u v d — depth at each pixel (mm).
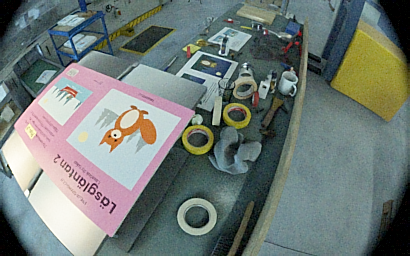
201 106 811
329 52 2453
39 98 354
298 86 873
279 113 818
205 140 731
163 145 295
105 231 211
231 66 989
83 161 271
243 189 621
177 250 496
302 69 902
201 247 505
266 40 1162
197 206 585
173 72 956
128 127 312
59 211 221
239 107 803
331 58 2011
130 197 244
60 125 310
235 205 588
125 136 302
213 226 531
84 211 224
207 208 565
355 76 1876
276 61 1053
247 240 517
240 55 1064
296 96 839
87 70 406
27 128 301
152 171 269
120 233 489
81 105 340
